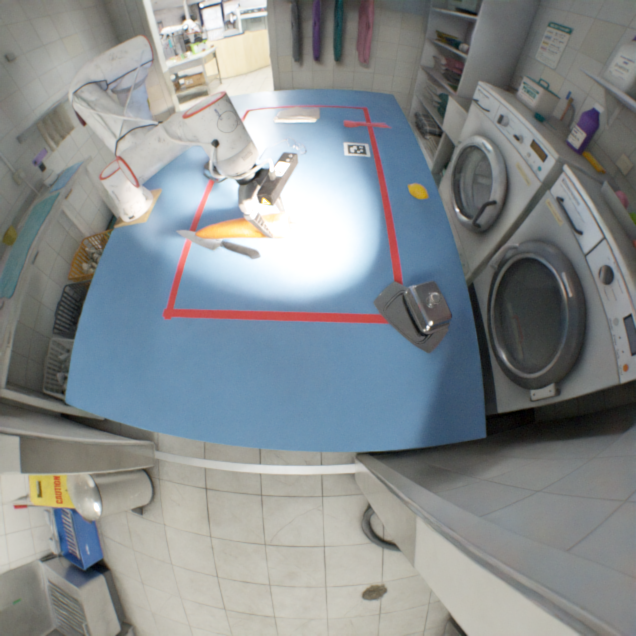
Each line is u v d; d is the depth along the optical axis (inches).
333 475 46.14
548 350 35.39
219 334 24.35
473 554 7.10
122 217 29.16
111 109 10.63
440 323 23.32
